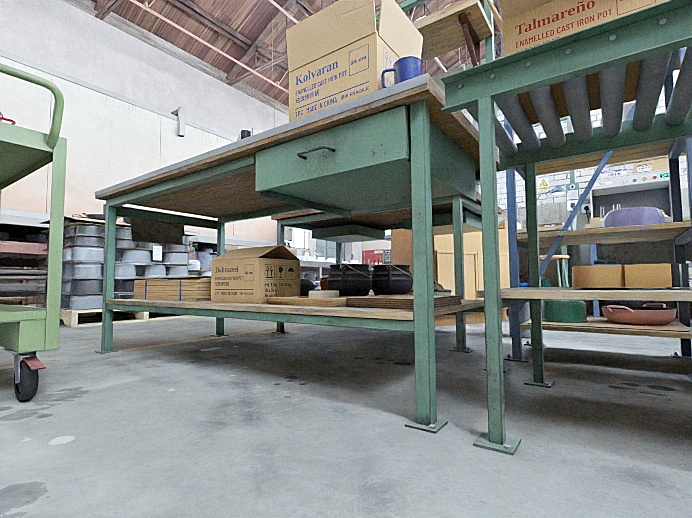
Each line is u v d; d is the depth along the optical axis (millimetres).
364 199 1450
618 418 937
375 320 987
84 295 3219
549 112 989
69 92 4485
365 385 1259
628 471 677
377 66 1013
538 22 924
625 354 1744
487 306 808
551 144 1228
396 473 677
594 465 700
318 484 643
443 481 649
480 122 835
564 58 768
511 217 1672
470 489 623
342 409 1023
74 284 3214
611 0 838
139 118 5150
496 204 823
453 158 1210
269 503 588
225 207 2219
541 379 1245
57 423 939
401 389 1208
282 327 2613
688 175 1335
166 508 578
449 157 1179
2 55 3987
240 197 1966
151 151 5266
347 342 2172
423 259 910
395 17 1083
